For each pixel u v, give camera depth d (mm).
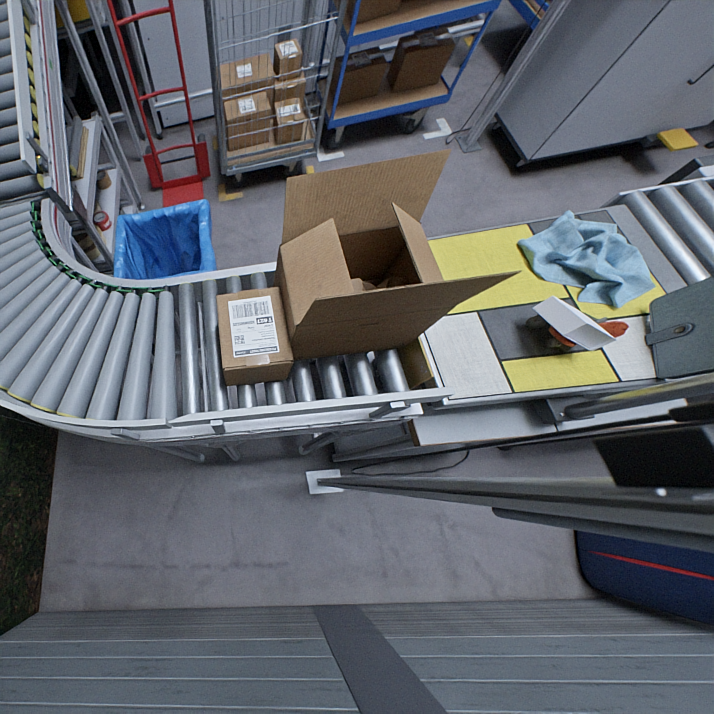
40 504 1408
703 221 588
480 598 1096
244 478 1371
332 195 469
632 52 1168
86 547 1382
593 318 539
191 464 1432
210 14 1204
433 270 453
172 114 2239
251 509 1322
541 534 1130
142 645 980
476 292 397
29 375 707
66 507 1460
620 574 952
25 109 884
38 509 1391
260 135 1764
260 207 1907
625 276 559
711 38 1146
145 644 985
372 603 1143
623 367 522
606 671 701
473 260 635
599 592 1050
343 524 1246
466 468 1241
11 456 1267
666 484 165
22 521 1287
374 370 1266
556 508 289
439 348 585
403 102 1731
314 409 502
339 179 451
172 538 1335
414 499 1235
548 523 323
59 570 1368
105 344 722
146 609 1259
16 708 736
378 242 546
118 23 1338
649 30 1110
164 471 1441
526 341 563
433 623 968
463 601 1101
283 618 1083
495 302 597
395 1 1416
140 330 694
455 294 396
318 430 658
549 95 1437
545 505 299
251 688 740
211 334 663
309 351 573
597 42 1241
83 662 910
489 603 1071
